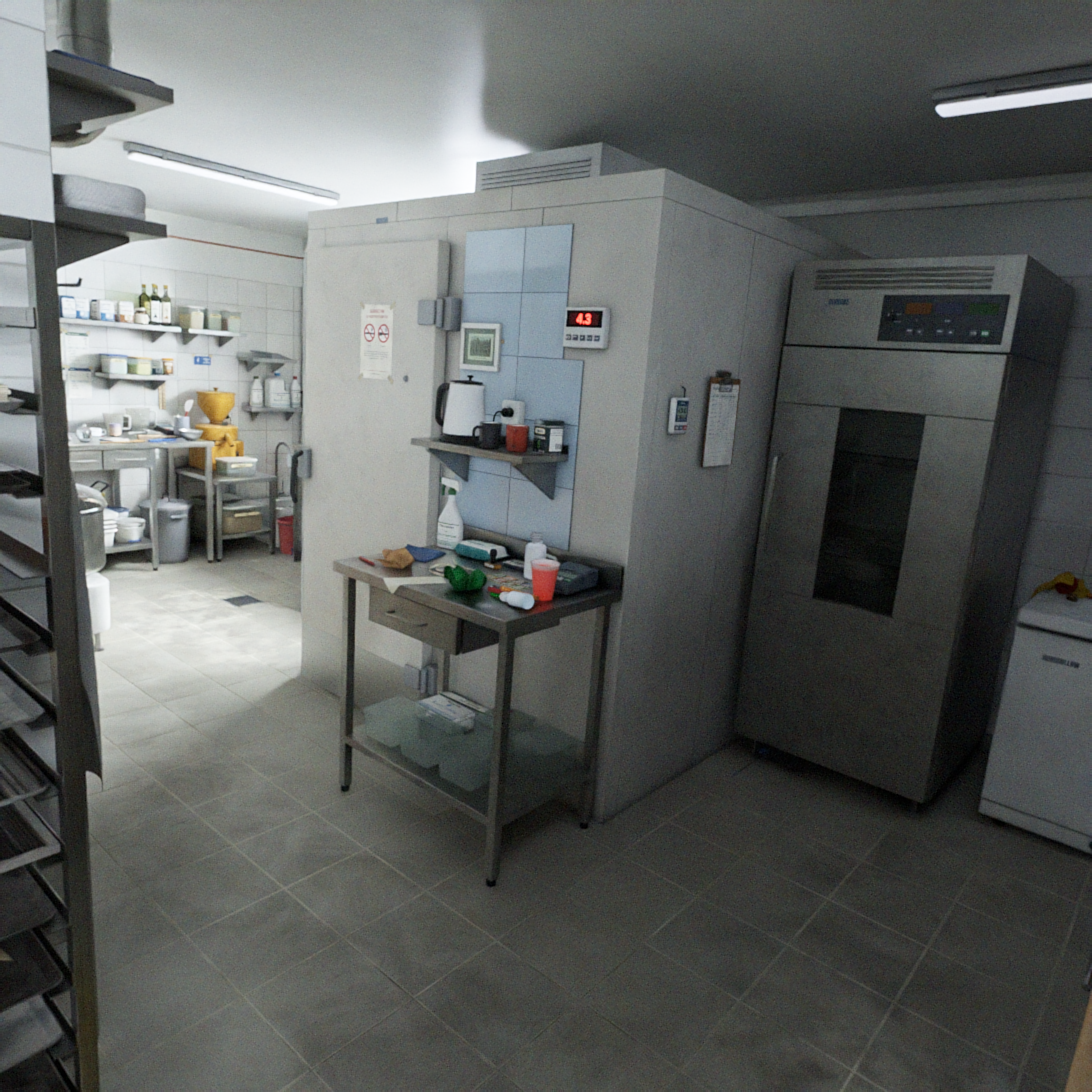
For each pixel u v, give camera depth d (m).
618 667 2.761
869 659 3.017
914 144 3.009
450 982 2.100
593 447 2.716
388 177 4.212
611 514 2.698
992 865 2.804
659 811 2.997
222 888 2.399
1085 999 2.203
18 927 1.068
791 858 2.760
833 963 2.271
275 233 6.523
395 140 3.481
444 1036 1.931
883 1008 2.118
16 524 1.518
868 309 2.894
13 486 0.944
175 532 5.793
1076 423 3.314
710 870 2.659
